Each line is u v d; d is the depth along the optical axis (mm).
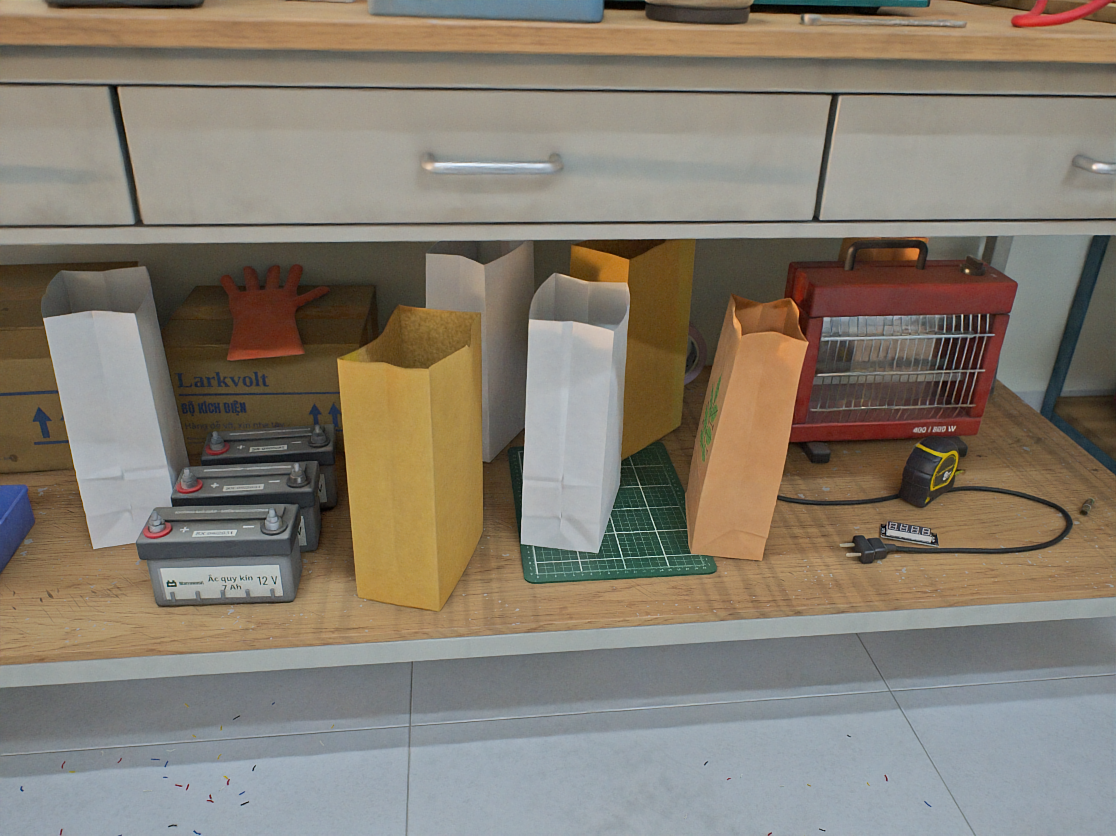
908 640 1252
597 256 1157
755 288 1539
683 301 1258
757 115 742
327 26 635
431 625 952
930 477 1148
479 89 713
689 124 739
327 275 1438
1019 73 751
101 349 962
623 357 1019
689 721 1111
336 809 987
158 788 1004
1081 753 1086
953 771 1057
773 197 776
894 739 1096
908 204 794
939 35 689
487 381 1182
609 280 1155
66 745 1051
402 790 1011
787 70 727
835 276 1198
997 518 1160
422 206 743
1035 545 1100
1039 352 1668
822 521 1142
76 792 996
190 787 1006
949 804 1016
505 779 1028
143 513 1051
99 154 694
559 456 1014
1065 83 759
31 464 1182
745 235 791
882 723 1118
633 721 1109
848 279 1189
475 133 721
